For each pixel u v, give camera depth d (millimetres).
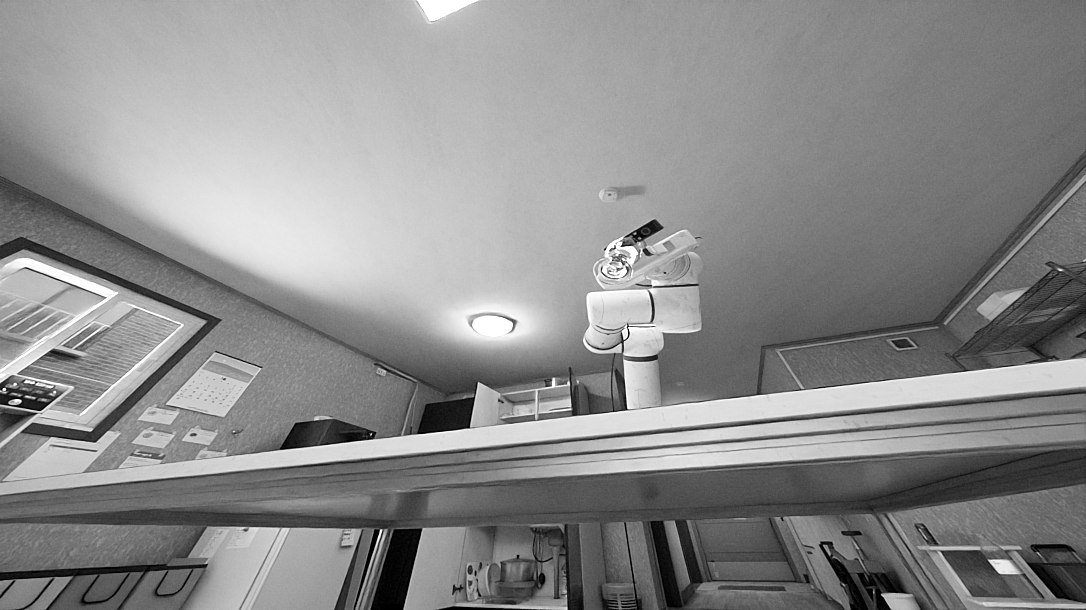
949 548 1933
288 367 2702
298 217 1972
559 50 1319
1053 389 247
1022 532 2036
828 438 284
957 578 1859
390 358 3506
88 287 1918
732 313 2905
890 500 923
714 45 1314
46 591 1282
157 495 500
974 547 1907
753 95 1466
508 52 1321
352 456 413
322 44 1290
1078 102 1513
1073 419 245
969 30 1288
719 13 1234
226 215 1951
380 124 1541
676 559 3428
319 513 1126
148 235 2066
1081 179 1773
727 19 1248
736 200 1925
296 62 1337
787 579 4334
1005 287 2365
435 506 976
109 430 1782
